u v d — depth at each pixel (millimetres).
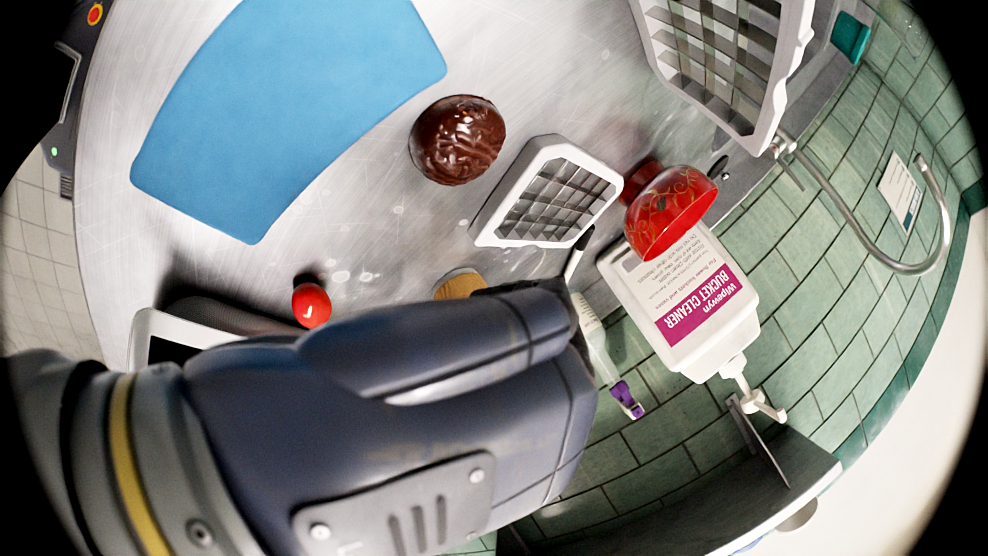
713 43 80
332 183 124
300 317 152
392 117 113
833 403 262
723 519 252
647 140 229
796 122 357
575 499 505
